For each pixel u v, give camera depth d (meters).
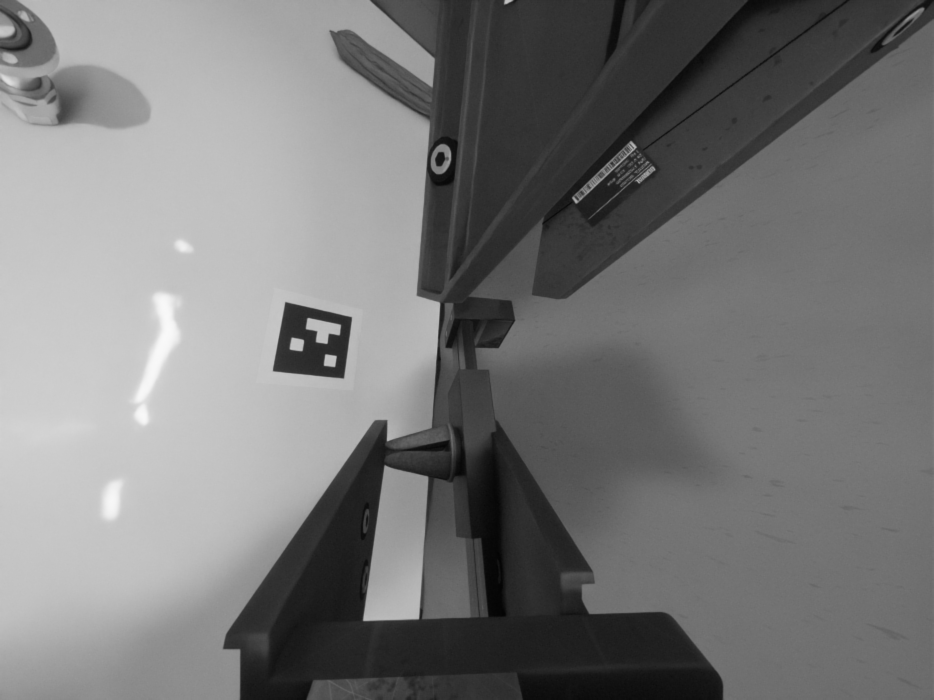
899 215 0.169
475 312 0.127
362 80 0.431
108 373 0.245
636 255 0.272
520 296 0.364
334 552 0.057
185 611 0.255
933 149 0.165
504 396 0.346
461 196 0.060
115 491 0.239
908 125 0.171
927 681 0.140
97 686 0.222
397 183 0.446
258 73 0.346
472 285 0.065
